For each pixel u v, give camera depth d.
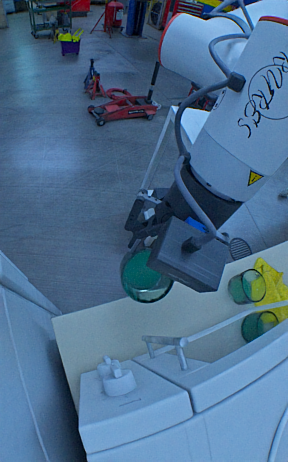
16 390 0.217
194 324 0.444
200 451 0.146
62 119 1.903
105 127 1.863
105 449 0.153
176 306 0.457
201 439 0.150
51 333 0.629
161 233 0.189
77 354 0.427
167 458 0.146
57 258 1.442
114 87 2.141
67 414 0.457
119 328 0.443
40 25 2.850
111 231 1.506
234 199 0.158
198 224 0.189
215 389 0.167
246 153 0.121
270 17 0.054
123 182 1.643
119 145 1.781
